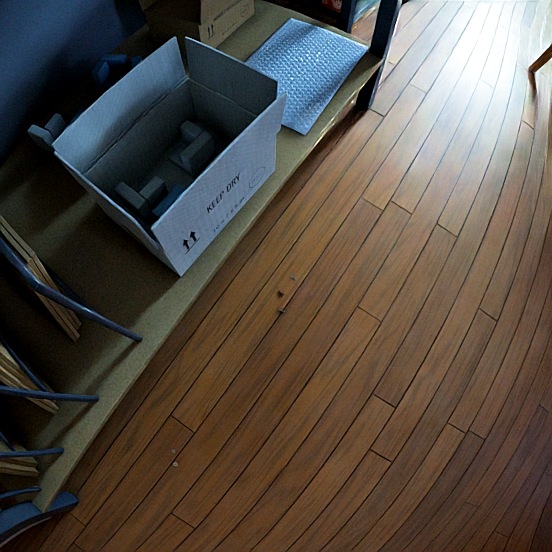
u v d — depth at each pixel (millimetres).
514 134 961
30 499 477
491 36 1135
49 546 595
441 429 716
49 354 574
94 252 631
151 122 596
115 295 607
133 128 569
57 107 741
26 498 476
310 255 840
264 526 657
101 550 608
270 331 788
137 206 583
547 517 604
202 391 750
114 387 560
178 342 781
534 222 868
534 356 756
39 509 471
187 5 698
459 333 782
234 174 527
